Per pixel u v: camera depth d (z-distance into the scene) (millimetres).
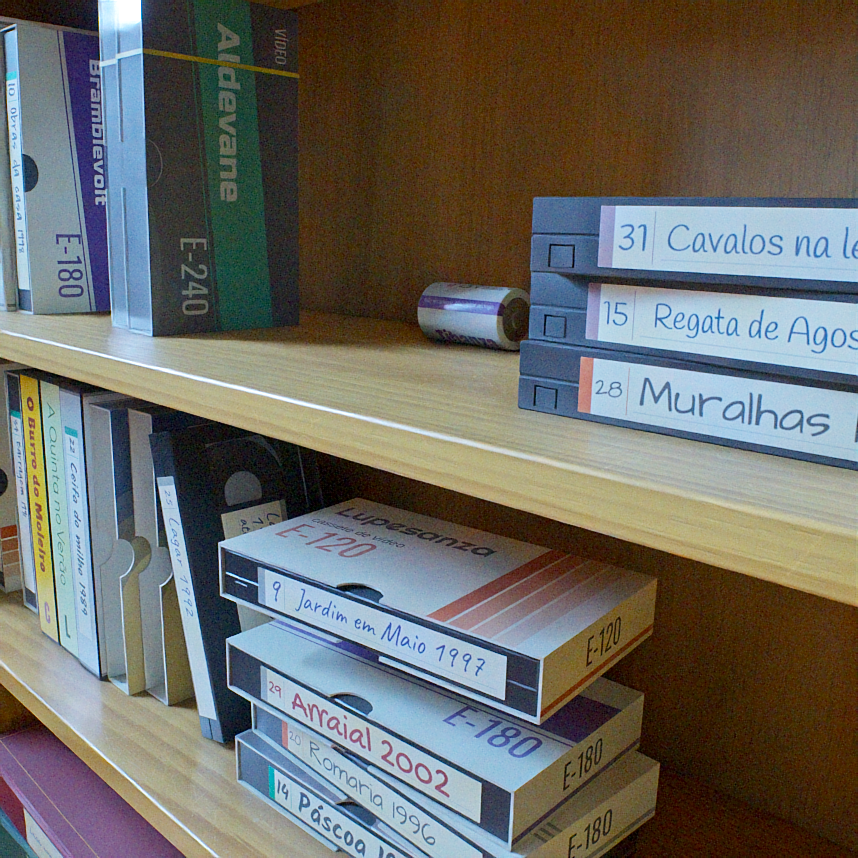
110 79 510
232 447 547
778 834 456
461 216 567
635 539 237
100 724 544
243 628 533
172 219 500
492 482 270
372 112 609
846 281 236
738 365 264
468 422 299
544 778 367
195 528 516
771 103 421
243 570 445
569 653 356
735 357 264
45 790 667
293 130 549
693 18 441
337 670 443
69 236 621
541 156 518
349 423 312
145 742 527
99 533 577
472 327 477
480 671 360
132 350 449
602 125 487
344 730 418
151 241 493
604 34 477
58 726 553
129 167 497
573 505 250
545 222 294
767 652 464
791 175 420
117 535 555
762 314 256
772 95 420
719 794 489
